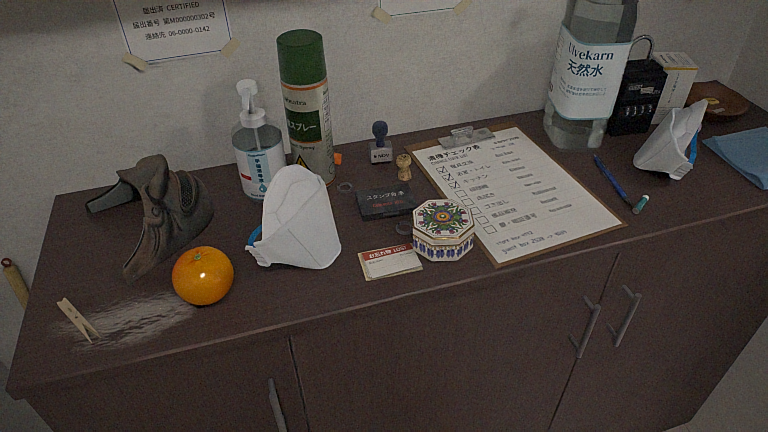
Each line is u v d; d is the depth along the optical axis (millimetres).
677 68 915
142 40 741
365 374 786
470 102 979
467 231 706
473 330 797
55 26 699
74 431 675
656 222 783
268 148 758
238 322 653
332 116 912
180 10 732
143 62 759
